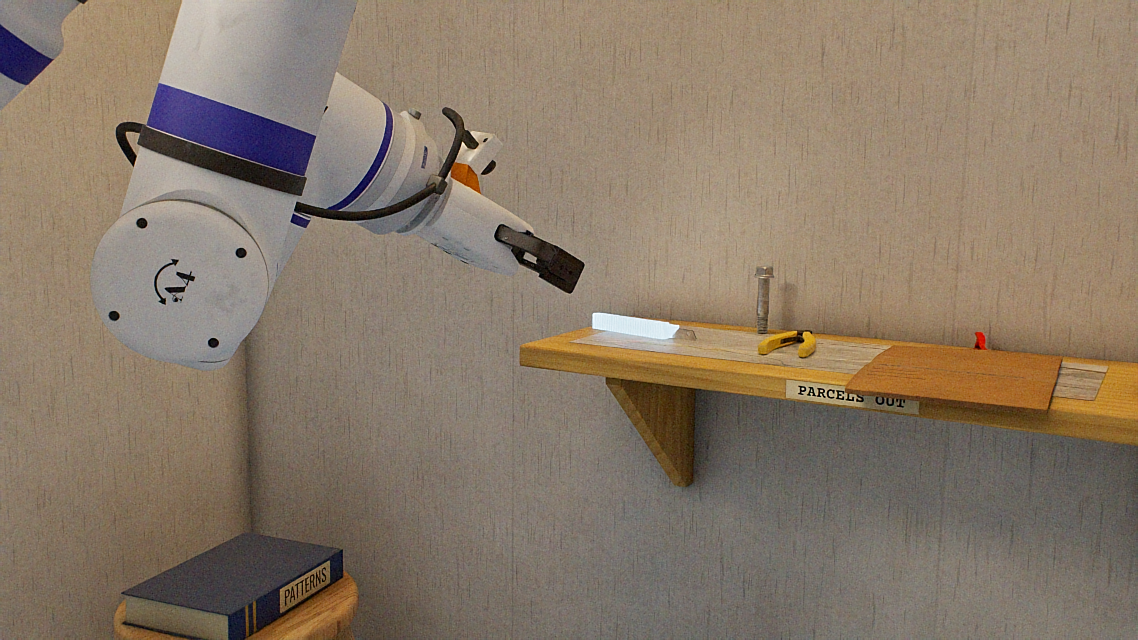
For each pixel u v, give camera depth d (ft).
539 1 4.081
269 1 2.002
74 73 4.274
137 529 4.719
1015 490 3.406
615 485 4.176
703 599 4.037
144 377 4.679
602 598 4.274
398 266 4.607
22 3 2.345
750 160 3.723
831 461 3.707
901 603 3.644
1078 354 3.263
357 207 2.695
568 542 4.325
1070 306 3.258
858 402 2.826
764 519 3.865
